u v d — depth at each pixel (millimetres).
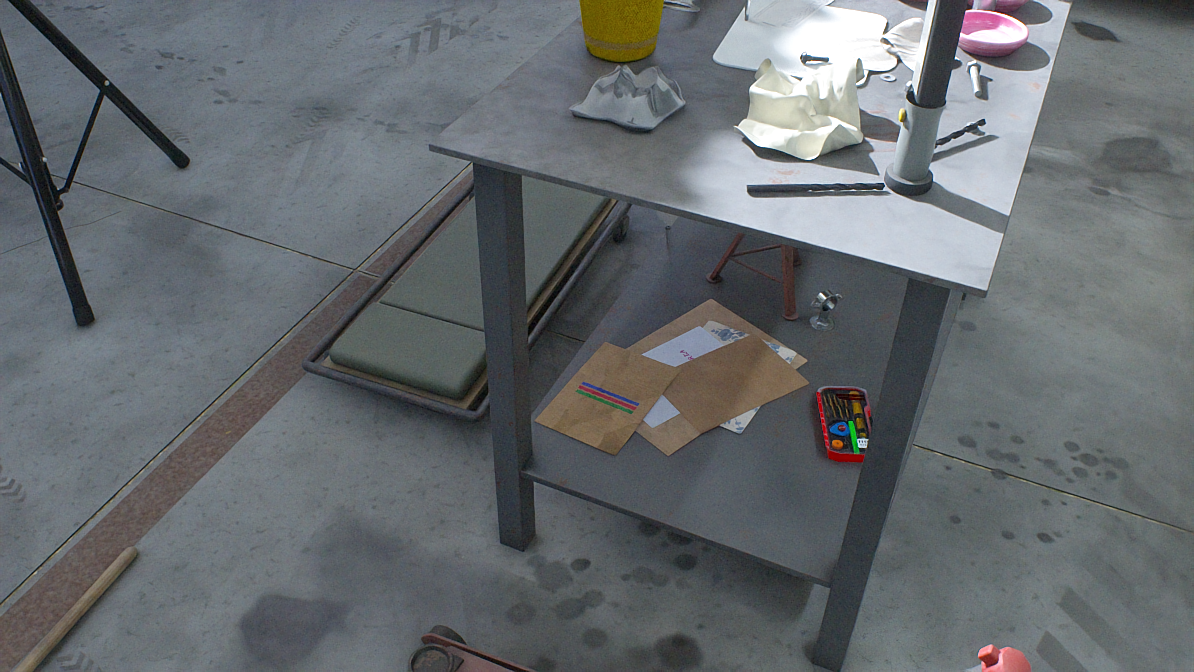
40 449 2120
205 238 2686
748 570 1914
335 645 1785
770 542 1692
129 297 2500
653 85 1436
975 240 1243
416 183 2890
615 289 2540
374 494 2043
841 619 1668
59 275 2564
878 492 1474
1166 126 3195
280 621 1818
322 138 3073
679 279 2217
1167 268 2632
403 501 2030
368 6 3794
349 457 2116
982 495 2054
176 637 1790
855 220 1271
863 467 1459
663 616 1837
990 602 1862
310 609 1838
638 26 1539
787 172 1352
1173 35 3711
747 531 1709
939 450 2145
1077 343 2405
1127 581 1897
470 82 3346
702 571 1912
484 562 1922
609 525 1991
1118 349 2391
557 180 1342
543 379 2296
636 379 1976
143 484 2053
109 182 2887
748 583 1892
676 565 1921
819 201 1302
